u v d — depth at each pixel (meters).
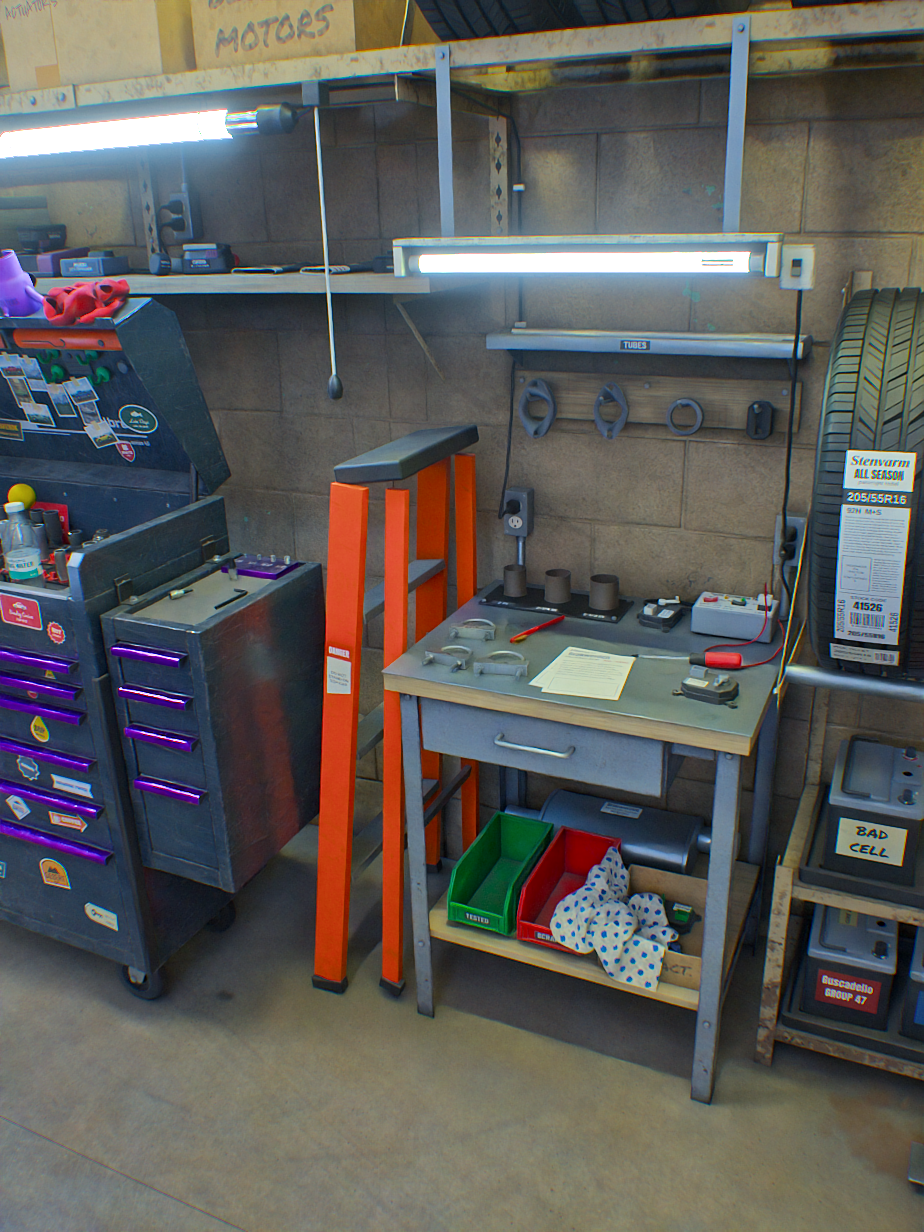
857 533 1.432
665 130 1.970
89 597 1.893
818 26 1.413
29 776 2.143
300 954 2.499
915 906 1.875
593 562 2.355
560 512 2.344
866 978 2.030
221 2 1.826
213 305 2.552
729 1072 2.112
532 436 2.228
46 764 2.104
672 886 2.247
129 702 1.958
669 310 2.085
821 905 2.184
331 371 2.473
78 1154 1.965
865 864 1.946
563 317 2.184
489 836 2.348
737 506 2.165
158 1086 2.122
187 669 1.860
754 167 1.925
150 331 1.994
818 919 2.141
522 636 2.087
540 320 2.208
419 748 2.036
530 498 2.337
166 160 2.469
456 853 2.830
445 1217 1.822
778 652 1.998
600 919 2.051
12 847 2.262
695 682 1.824
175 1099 2.089
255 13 1.802
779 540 2.103
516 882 2.176
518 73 2.023
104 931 2.221
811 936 2.094
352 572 2.003
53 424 2.402
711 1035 1.974
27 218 2.552
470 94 1.948
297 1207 1.848
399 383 2.406
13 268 1.988
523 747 1.874
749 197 1.947
